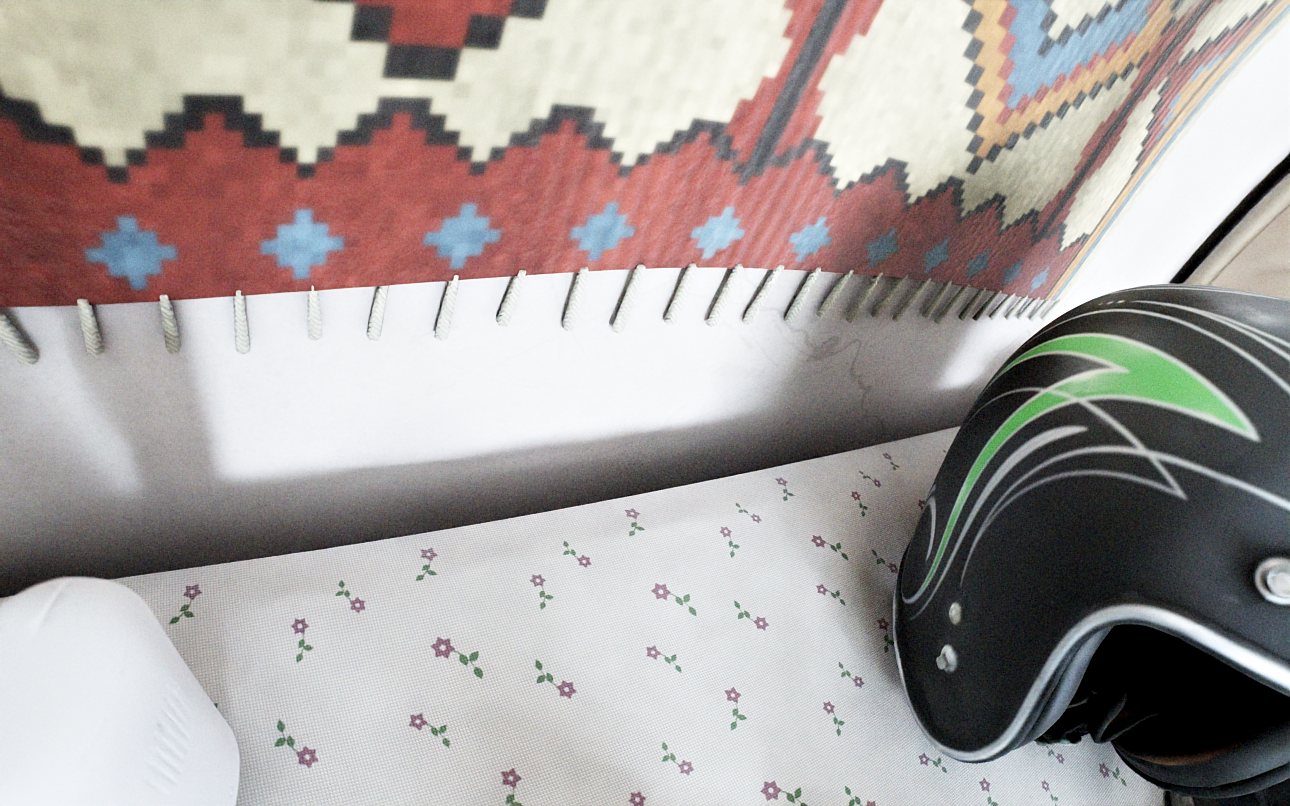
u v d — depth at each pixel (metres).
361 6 0.162
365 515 0.363
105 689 0.096
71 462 0.231
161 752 0.111
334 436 0.304
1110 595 0.193
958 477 0.297
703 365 0.402
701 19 0.218
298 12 0.154
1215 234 0.721
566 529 0.326
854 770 0.272
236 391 0.254
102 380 0.213
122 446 0.240
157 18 0.137
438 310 0.278
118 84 0.144
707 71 0.238
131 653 0.103
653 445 0.448
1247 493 0.165
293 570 0.255
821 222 0.337
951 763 0.291
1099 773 0.313
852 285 0.407
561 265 0.283
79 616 0.101
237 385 0.252
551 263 0.279
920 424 0.665
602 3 0.198
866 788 0.268
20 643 0.094
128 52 0.140
